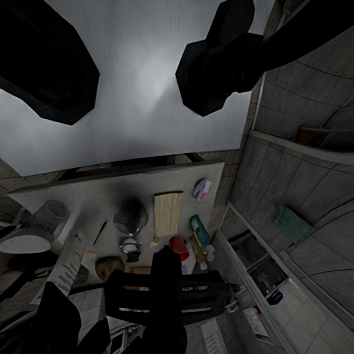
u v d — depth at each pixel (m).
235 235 3.111
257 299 1.357
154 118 0.318
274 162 1.104
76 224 0.332
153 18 0.198
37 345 0.085
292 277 0.927
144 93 0.278
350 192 0.608
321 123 1.966
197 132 0.382
